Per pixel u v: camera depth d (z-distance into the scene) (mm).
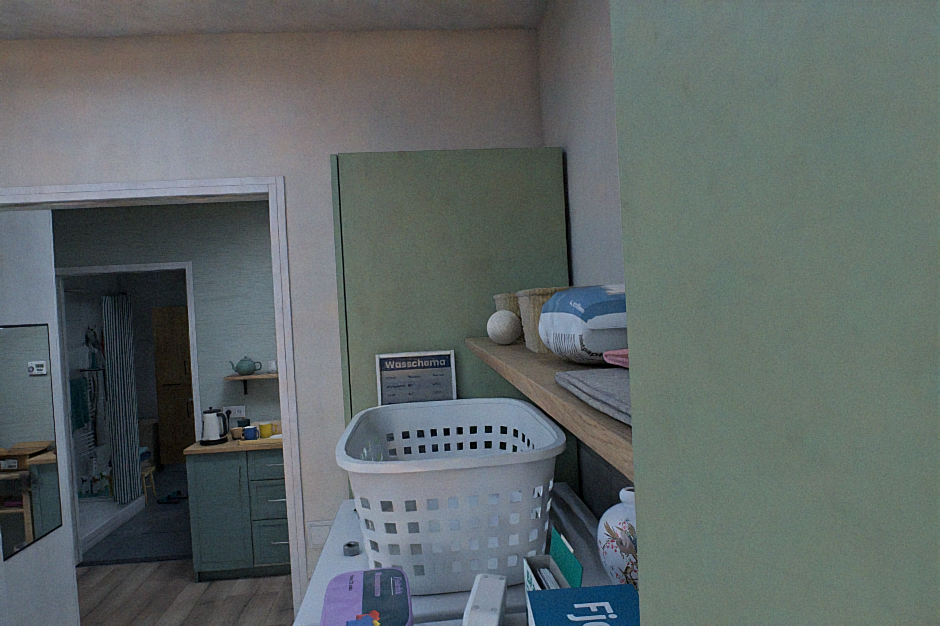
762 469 145
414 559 951
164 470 6743
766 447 142
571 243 1572
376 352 1515
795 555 133
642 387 222
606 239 1284
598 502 1435
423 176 1523
